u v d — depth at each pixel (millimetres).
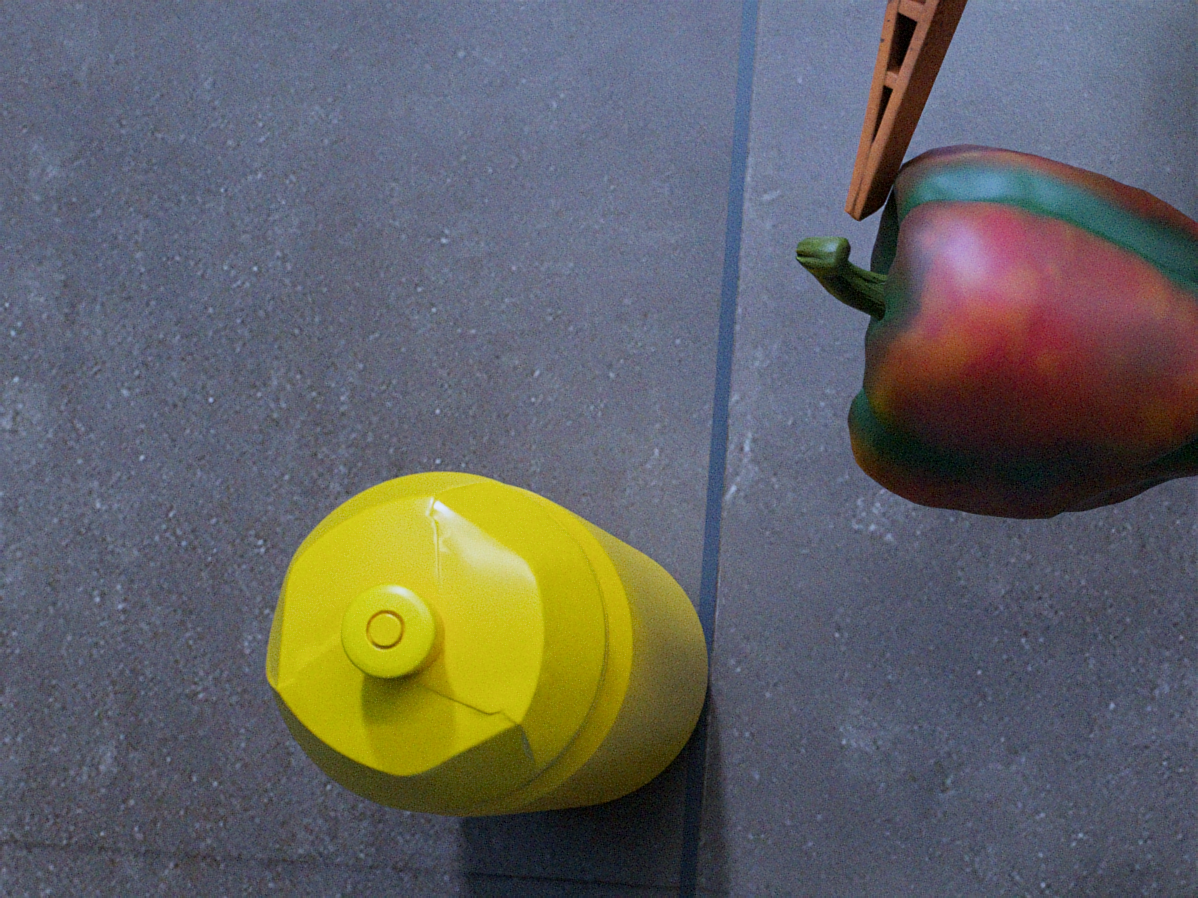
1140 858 679
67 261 699
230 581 688
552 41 709
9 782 680
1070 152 705
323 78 707
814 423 695
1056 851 679
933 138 706
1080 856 679
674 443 694
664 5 710
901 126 541
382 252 700
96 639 685
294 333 697
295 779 681
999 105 707
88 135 704
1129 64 709
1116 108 707
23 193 702
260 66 707
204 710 683
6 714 682
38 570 688
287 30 709
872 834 680
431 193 703
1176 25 711
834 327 698
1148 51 709
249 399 694
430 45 708
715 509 691
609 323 698
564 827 679
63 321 697
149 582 687
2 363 695
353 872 677
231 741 682
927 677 686
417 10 710
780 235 702
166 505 690
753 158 705
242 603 687
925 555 690
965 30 710
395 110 706
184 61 707
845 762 682
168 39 708
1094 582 689
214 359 696
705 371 696
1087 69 709
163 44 708
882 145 539
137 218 701
